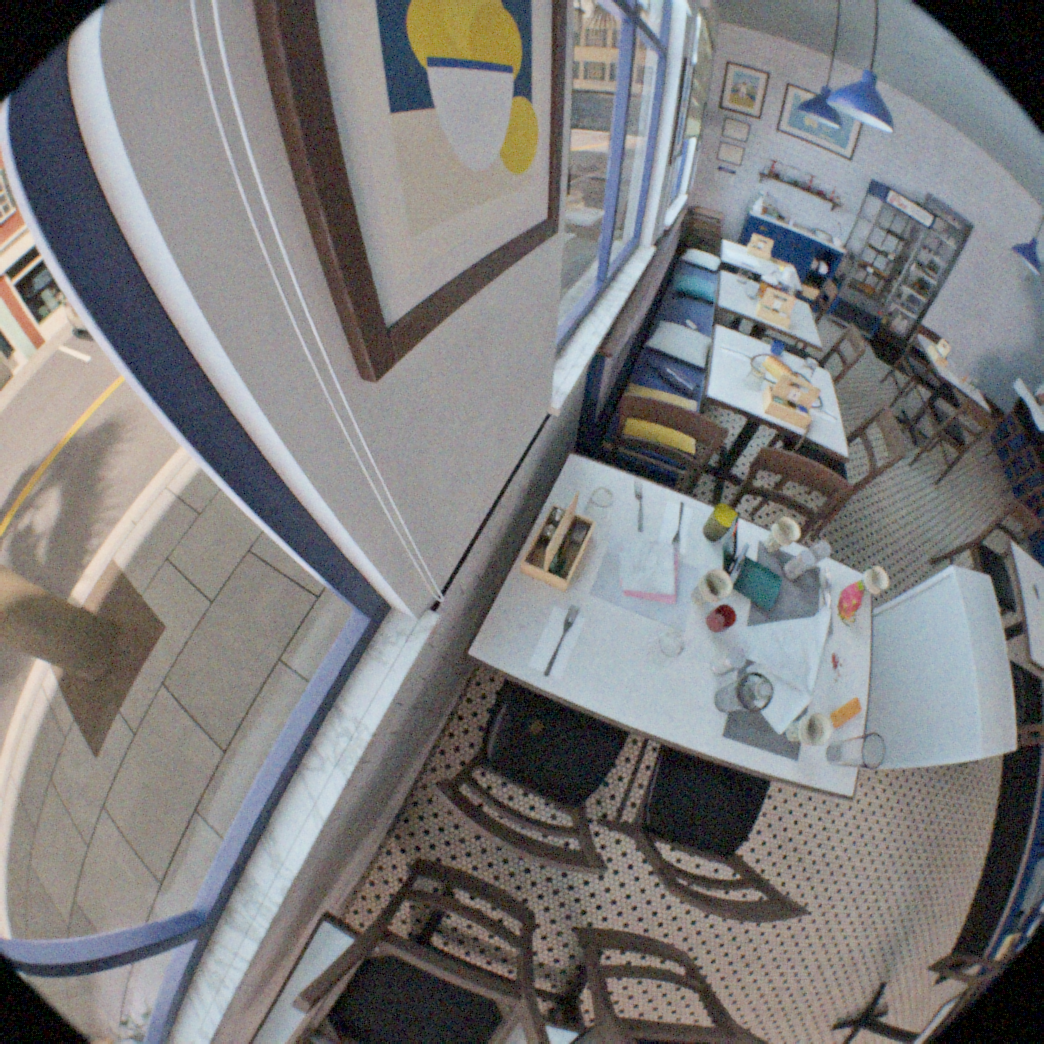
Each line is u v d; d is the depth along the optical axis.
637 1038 0.349
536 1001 0.397
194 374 0.227
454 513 0.690
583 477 1.138
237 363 0.210
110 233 0.116
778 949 0.803
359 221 0.230
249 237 0.171
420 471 0.517
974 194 1.176
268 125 0.131
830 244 2.676
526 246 0.472
